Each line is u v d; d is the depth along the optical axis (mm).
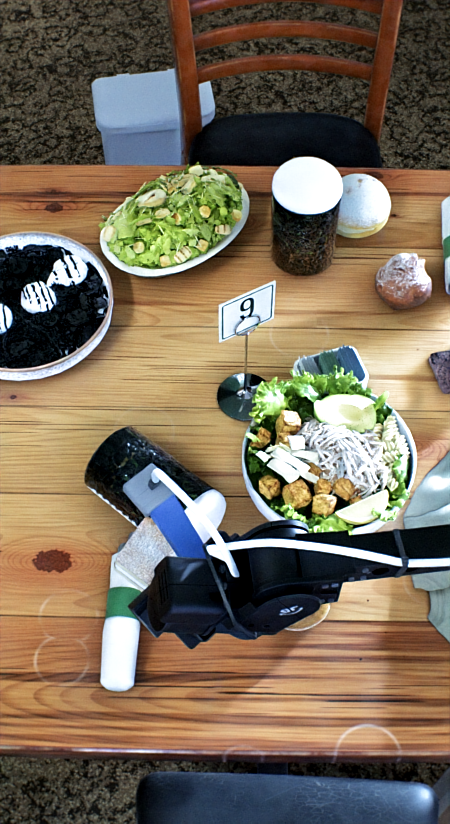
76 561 1483
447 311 1683
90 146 2874
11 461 1557
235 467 1553
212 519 1450
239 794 1607
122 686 1372
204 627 1111
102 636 1432
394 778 2082
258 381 1616
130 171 1823
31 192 1801
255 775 1635
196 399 1607
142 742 1363
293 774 2087
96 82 2548
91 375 1627
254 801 1601
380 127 2261
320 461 1441
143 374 1628
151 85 2541
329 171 1613
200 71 2177
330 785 1618
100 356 1643
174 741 1364
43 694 1393
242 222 1715
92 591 1462
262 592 1048
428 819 1592
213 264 1727
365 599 1456
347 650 1422
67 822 2041
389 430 1469
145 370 1631
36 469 1551
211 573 1099
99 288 1676
